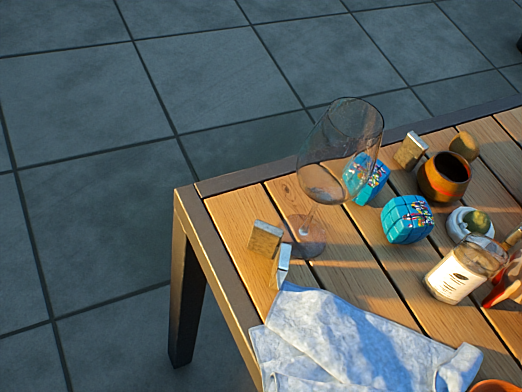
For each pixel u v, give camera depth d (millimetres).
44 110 1614
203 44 1945
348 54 2085
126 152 1582
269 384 522
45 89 1664
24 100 1621
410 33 2259
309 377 545
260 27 2074
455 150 765
